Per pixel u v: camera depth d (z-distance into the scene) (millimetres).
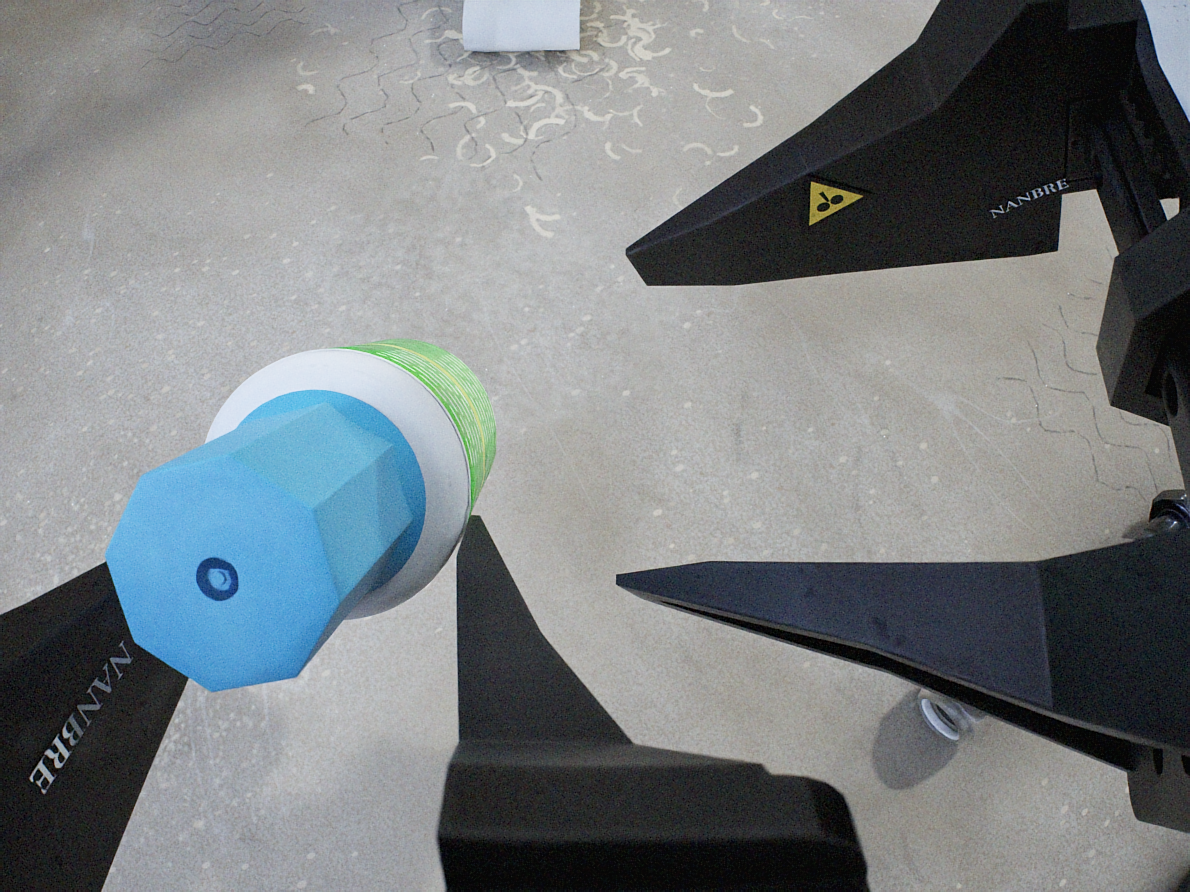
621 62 352
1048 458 275
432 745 223
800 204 124
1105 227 330
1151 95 93
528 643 88
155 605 76
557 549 251
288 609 77
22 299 282
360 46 351
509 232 305
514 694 79
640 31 362
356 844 210
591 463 265
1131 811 221
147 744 101
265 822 210
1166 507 252
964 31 103
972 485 269
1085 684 70
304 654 78
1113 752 100
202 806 210
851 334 293
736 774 51
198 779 214
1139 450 279
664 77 349
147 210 303
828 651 110
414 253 298
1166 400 96
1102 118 107
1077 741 101
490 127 329
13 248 293
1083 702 70
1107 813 220
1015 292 308
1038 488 270
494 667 83
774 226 129
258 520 76
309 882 204
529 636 90
